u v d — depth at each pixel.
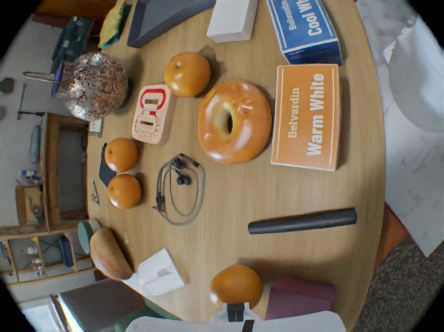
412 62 0.151
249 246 0.280
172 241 0.363
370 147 0.196
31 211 1.175
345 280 0.205
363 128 0.200
